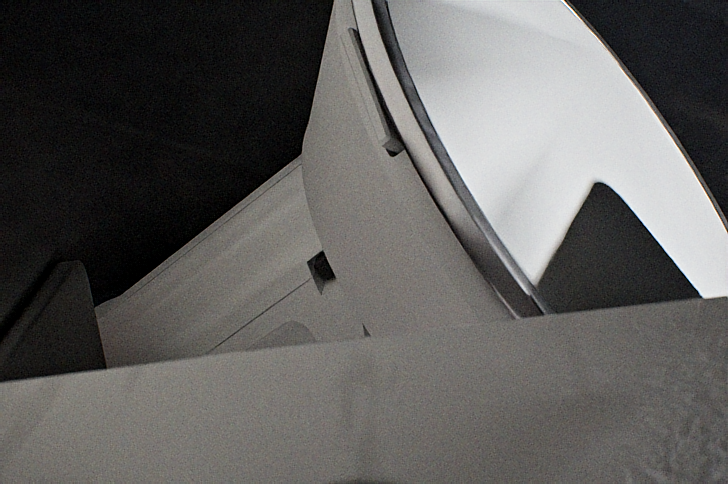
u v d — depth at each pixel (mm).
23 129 178
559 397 65
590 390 65
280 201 147
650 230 148
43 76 175
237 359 76
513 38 148
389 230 124
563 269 123
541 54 152
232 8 173
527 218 124
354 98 124
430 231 119
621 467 58
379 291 130
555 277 121
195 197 183
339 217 132
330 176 132
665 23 176
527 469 59
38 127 178
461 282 119
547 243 124
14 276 138
